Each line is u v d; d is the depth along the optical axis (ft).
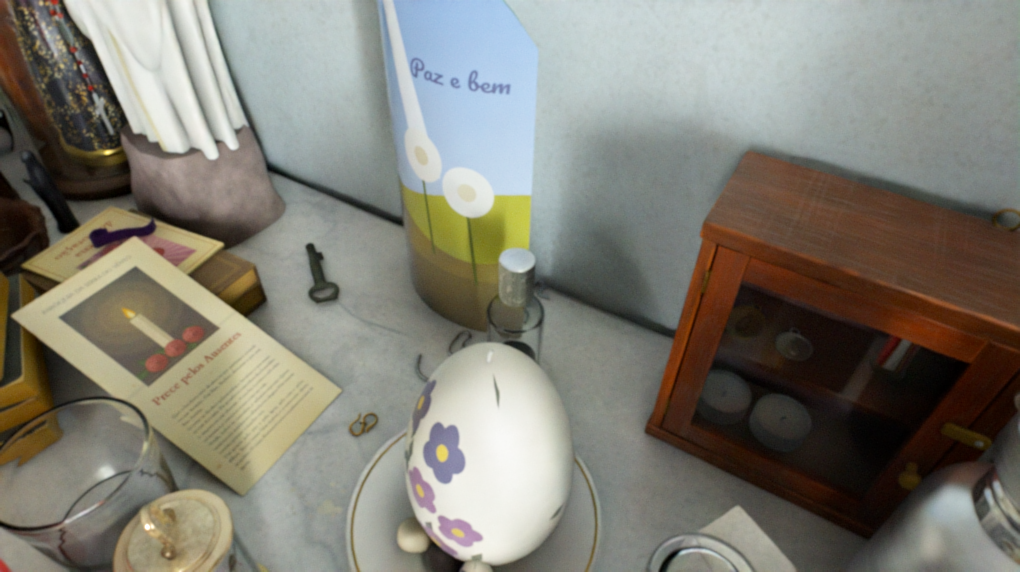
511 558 1.137
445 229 1.538
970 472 0.825
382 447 1.395
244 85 2.178
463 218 1.486
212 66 1.760
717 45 1.274
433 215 1.533
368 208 2.220
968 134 1.134
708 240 1.092
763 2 1.184
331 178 2.231
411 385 1.595
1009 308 0.933
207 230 1.905
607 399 1.578
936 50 1.086
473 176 1.396
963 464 0.852
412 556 1.250
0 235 1.861
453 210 1.482
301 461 1.430
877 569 0.895
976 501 0.772
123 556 0.943
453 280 1.642
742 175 1.181
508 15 1.147
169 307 1.558
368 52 1.785
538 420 0.995
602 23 1.374
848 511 1.309
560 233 1.808
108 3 1.486
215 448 1.400
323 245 1.992
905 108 1.163
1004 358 0.945
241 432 1.439
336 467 1.421
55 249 1.726
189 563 0.934
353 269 1.912
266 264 1.919
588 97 1.500
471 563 1.122
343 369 1.628
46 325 1.441
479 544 1.069
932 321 0.971
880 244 1.038
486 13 1.148
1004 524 0.725
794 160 1.330
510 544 1.080
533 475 1.007
